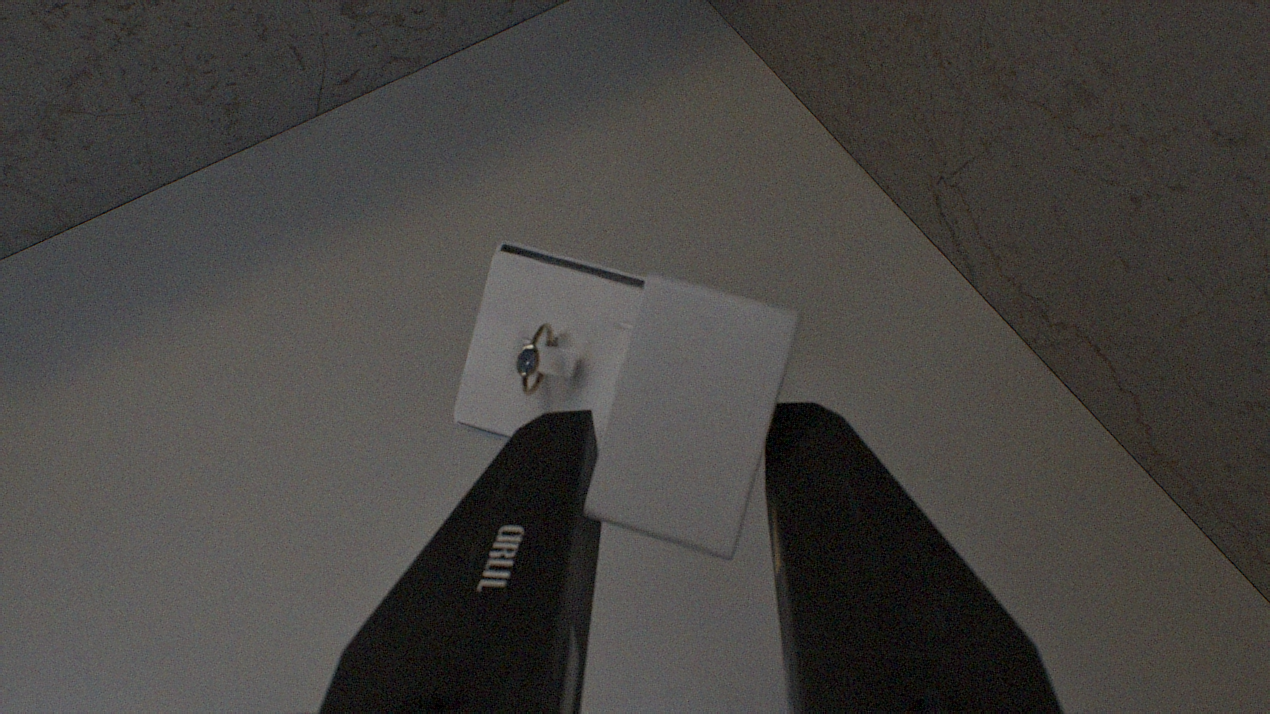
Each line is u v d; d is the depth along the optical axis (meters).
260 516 0.521
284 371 0.565
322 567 0.504
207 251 0.614
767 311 0.144
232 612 0.495
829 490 0.145
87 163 0.598
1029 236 0.487
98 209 0.632
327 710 0.119
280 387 0.560
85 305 0.599
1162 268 0.413
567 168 0.627
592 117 0.648
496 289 0.188
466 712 0.109
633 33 0.685
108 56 0.546
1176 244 0.399
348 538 0.511
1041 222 0.473
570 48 0.682
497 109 0.658
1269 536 0.438
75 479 0.540
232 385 0.563
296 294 0.592
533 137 0.643
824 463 0.151
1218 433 0.434
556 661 0.124
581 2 0.705
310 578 0.501
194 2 0.547
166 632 0.492
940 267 0.569
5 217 0.598
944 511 0.495
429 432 0.539
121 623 0.496
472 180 0.628
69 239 0.627
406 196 0.625
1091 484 0.497
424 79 0.677
